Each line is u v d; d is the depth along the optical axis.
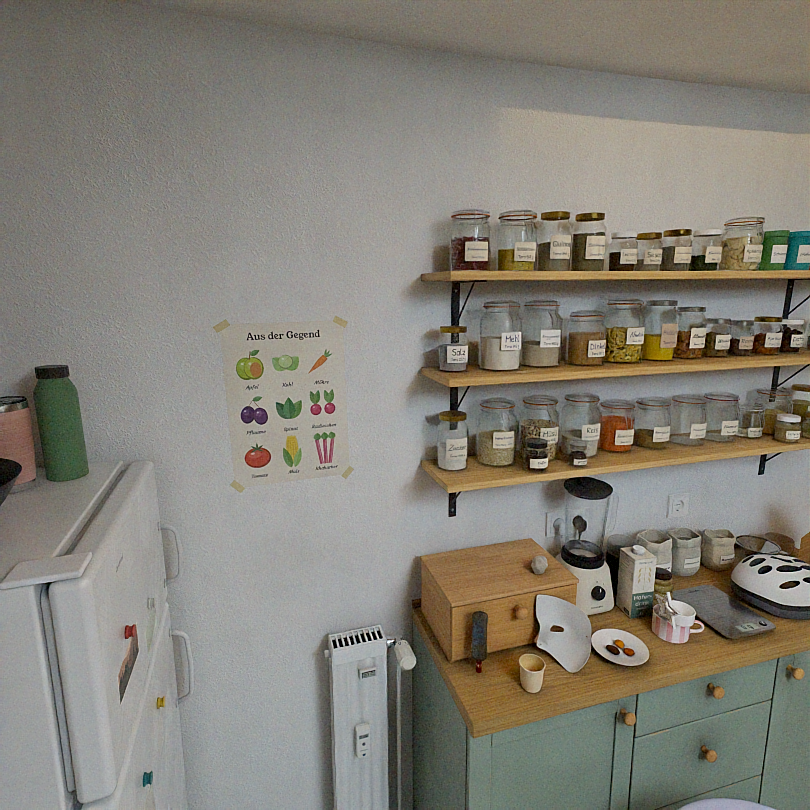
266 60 1.162
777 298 1.747
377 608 1.531
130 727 0.897
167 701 1.223
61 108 1.072
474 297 1.423
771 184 1.643
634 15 1.122
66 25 1.050
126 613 0.907
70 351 1.162
